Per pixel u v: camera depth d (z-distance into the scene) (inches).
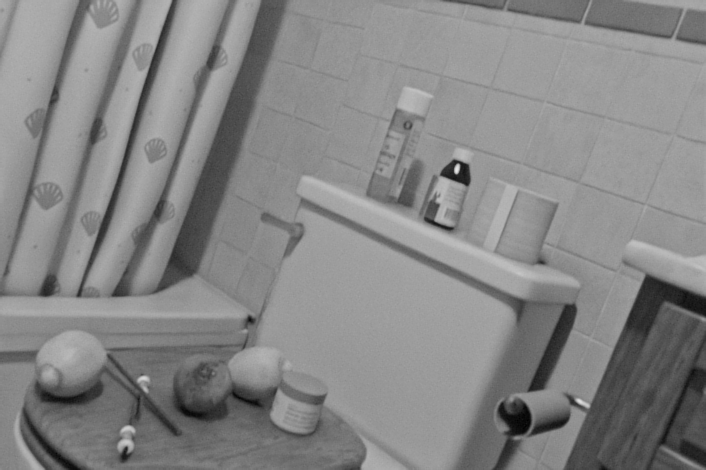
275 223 48.61
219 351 44.44
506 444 46.37
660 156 41.97
